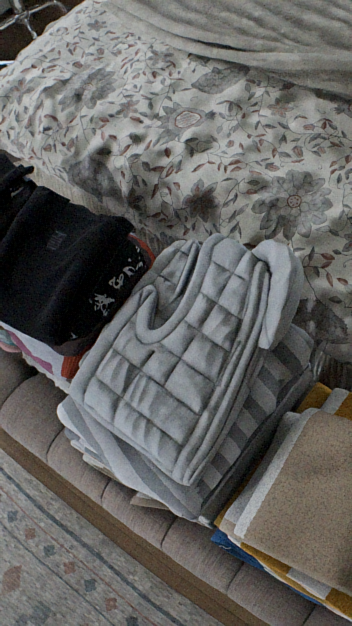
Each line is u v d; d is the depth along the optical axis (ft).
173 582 5.454
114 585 5.417
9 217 3.859
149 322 3.418
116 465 3.311
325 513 3.154
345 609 3.285
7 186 3.966
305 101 4.603
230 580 4.065
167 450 3.185
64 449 4.370
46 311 3.367
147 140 4.467
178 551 4.147
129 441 3.274
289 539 3.128
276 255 3.315
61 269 3.438
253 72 4.690
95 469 4.315
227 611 5.362
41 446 4.413
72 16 5.150
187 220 4.513
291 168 4.303
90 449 3.669
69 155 4.692
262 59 4.439
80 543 5.557
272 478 3.288
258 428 3.704
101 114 4.551
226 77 4.658
